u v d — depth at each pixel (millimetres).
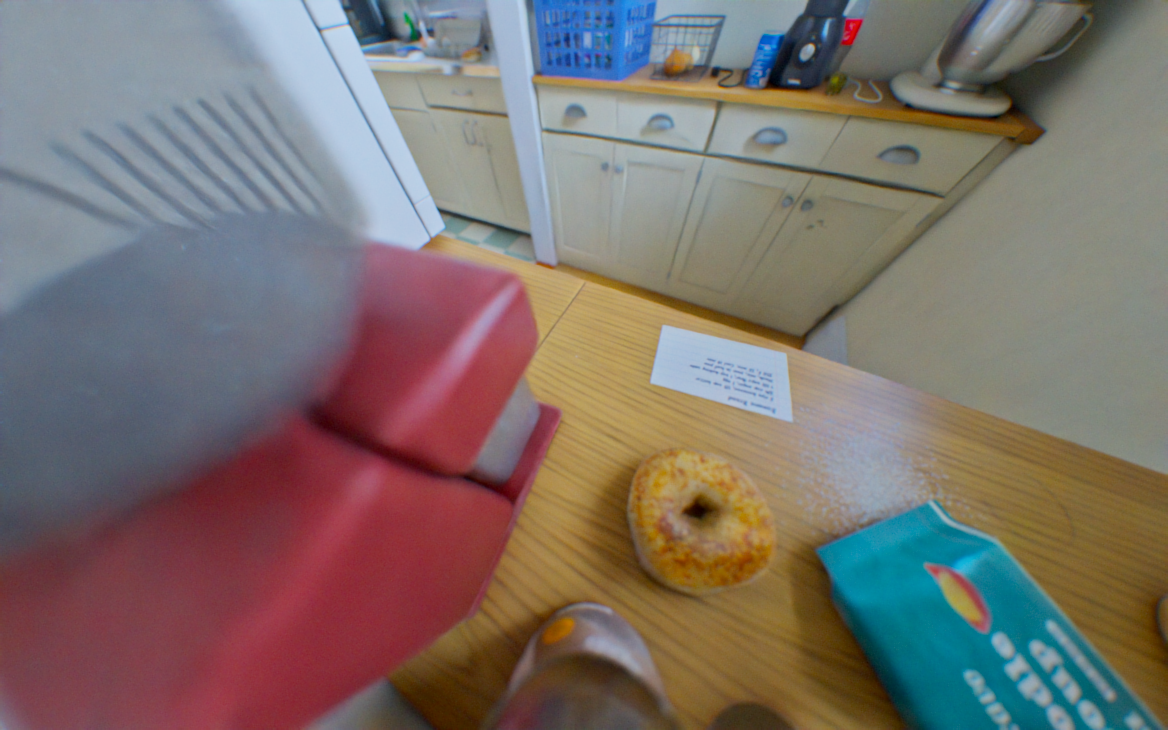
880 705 142
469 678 153
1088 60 565
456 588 126
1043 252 532
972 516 189
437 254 114
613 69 894
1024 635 133
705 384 255
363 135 270
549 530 194
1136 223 417
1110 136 487
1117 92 497
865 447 219
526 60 971
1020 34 537
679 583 160
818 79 777
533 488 210
